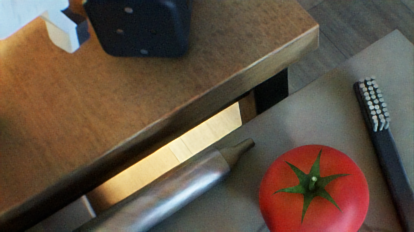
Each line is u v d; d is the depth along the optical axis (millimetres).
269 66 398
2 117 369
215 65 385
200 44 392
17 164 355
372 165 376
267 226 333
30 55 388
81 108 371
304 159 327
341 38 1335
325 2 1379
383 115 376
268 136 385
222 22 399
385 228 358
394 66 408
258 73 396
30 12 297
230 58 387
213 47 391
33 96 375
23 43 393
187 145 1221
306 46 408
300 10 403
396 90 400
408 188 361
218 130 1236
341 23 1353
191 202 366
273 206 322
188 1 383
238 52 389
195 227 359
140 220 341
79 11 404
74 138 362
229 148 364
